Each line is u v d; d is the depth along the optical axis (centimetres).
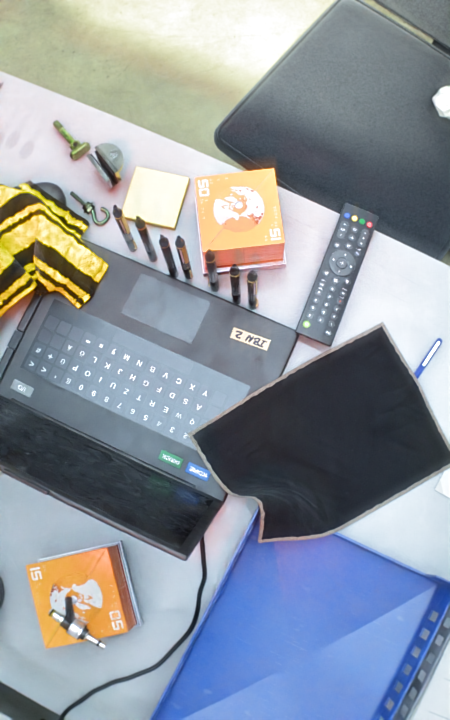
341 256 98.6
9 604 92.5
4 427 83.5
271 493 89.5
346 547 92.7
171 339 97.5
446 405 96.4
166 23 193.3
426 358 97.0
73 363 97.1
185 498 87.0
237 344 97.1
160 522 75.5
